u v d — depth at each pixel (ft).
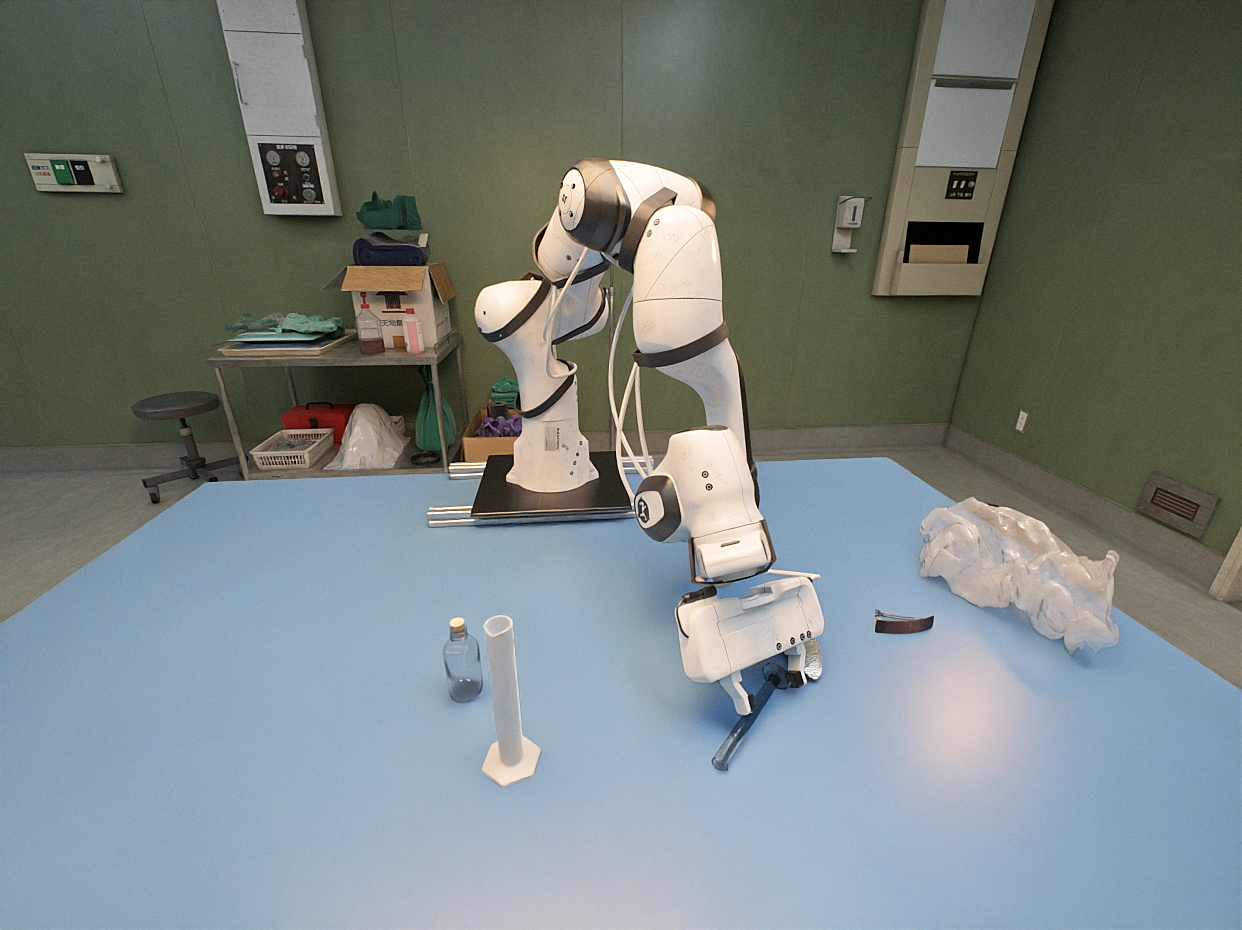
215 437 9.729
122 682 2.124
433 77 8.054
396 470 8.034
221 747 1.858
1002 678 2.191
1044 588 2.769
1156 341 7.221
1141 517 7.475
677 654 2.299
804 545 3.139
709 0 8.055
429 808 1.667
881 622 2.422
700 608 1.889
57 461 9.585
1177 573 7.043
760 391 10.508
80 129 7.842
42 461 9.557
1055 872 1.515
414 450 8.749
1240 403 6.338
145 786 1.724
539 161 8.618
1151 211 7.230
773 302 9.875
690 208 2.063
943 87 8.690
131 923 1.380
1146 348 7.348
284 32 7.417
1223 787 1.759
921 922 1.400
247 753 1.838
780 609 2.081
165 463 9.802
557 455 3.438
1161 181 7.097
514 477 3.617
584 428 10.412
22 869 1.495
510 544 3.116
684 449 2.083
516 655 2.284
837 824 1.634
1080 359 8.300
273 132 7.834
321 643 2.339
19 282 8.490
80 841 1.565
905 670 2.227
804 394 10.631
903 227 9.419
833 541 3.184
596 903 1.432
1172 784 1.767
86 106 7.750
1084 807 1.691
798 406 10.715
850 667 2.239
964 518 3.469
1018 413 9.458
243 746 1.863
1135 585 6.867
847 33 8.401
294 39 7.457
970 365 10.576
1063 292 8.547
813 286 9.841
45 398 9.177
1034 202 9.020
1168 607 6.455
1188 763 1.839
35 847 1.549
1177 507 6.992
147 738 1.888
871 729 1.955
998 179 9.279
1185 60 6.781
